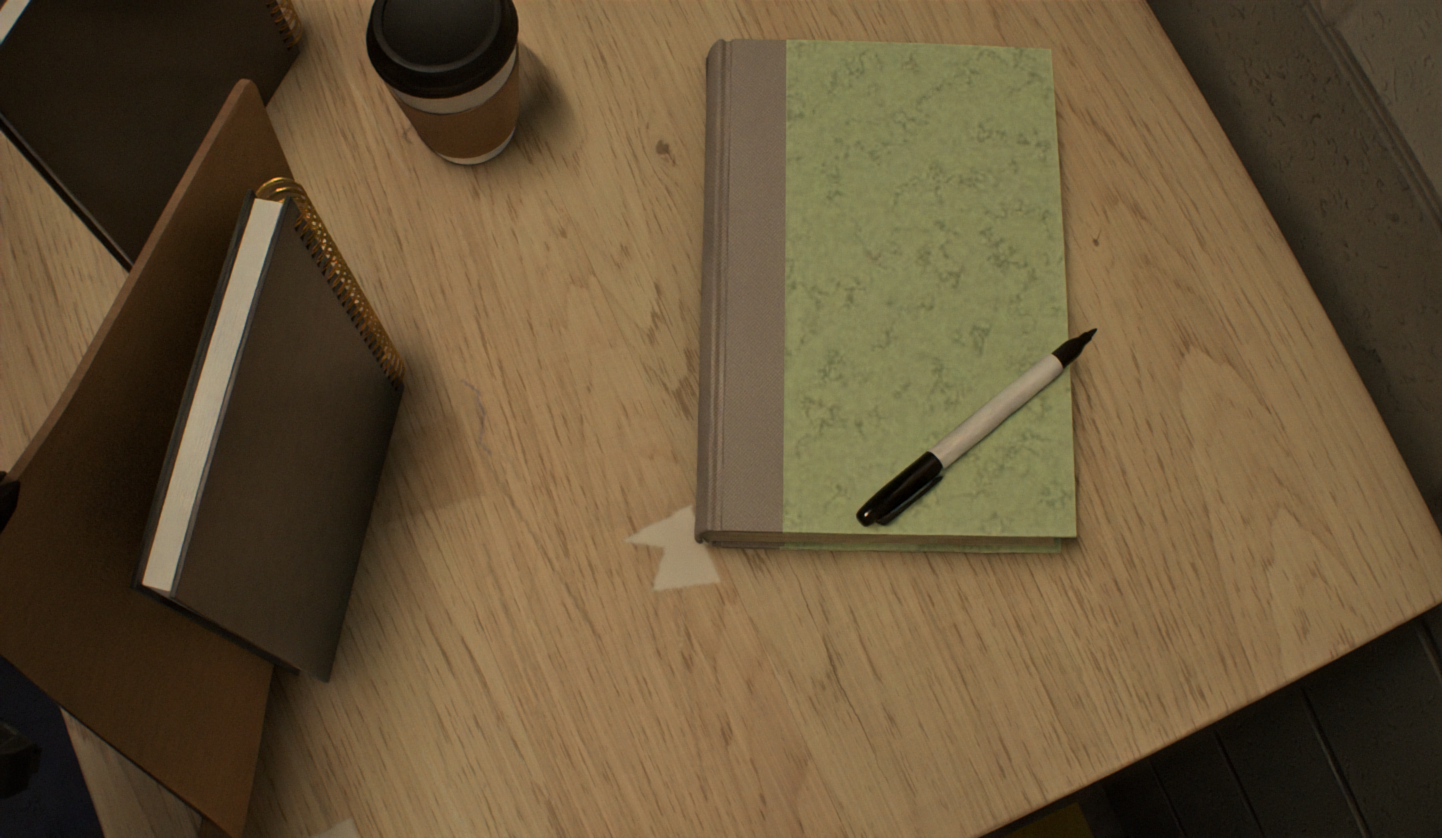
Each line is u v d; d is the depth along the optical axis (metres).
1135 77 0.787
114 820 0.685
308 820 0.687
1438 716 0.812
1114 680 0.704
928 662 0.706
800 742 0.697
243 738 0.632
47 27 0.576
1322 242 0.750
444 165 0.773
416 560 0.719
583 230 0.763
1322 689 0.954
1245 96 0.764
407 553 0.720
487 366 0.745
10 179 0.773
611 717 0.700
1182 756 1.280
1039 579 0.717
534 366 0.745
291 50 0.781
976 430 0.688
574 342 0.748
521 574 0.718
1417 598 0.713
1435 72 0.602
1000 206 0.728
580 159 0.774
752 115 0.741
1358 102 0.667
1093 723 0.698
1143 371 0.744
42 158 0.613
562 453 0.733
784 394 0.703
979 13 0.797
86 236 0.764
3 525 0.470
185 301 0.548
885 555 0.720
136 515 0.549
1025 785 0.691
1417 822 0.883
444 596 0.715
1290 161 0.748
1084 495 0.727
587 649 0.708
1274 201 0.780
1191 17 0.783
